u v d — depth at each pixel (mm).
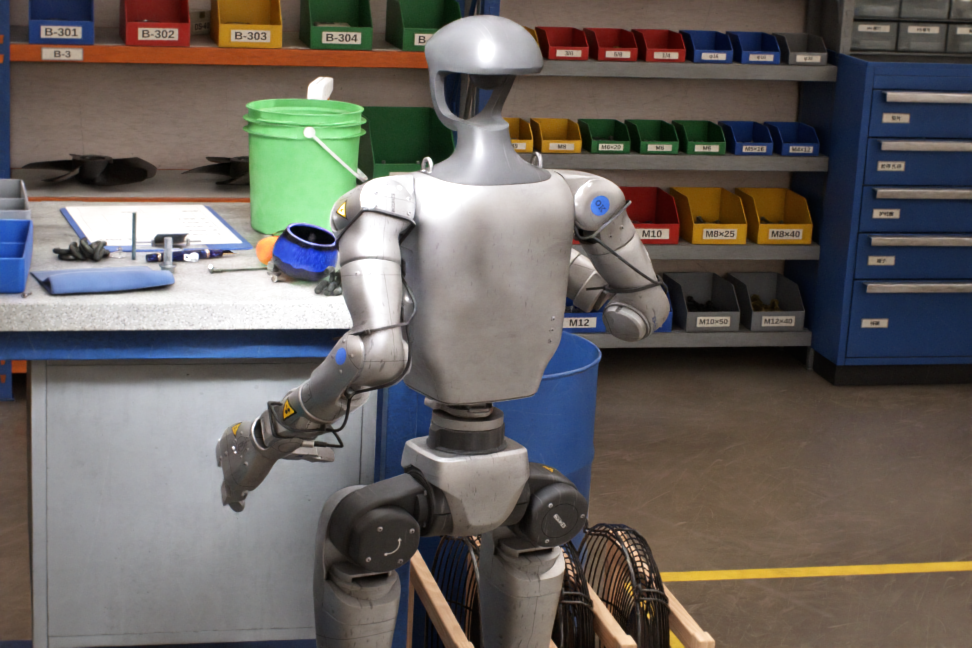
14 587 3976
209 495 2834
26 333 2678
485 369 2477
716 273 6027
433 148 5553
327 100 3202
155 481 2812
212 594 2873
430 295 2418
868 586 4193
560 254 2482
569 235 2487
